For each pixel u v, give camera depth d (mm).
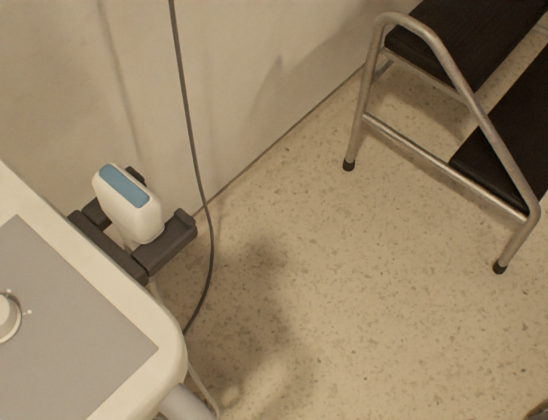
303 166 1643
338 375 1386
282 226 1558
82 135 1024
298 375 1384
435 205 1601
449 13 1308
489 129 1235
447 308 1469
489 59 1248
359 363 1401
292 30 1337
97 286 497
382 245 1542
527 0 1335
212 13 1091
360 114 1459
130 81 1035
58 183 1050
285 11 1269
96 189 503
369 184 1624
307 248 1532
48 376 460
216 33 1136
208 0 1061
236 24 1167
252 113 1425
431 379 1388
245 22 1185
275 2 1221
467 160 1393
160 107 1143
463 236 1561
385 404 1359
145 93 1085
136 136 1140
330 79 1637
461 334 1439
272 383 1373
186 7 1029
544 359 1416
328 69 1591
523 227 1353
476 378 1391
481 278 1508
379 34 1257
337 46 1550
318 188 1613
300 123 1652
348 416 1344
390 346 1421
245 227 1553
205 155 1377
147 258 521
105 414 450
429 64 1251
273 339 1421
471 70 1232
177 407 472
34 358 466
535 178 1379
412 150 1423
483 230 1571
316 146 1675
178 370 471
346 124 1712
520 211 1352
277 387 1369
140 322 484
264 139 1554
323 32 1449
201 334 1421
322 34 1452
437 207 1598
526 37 1895
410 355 1413
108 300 491
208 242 1531
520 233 1370
